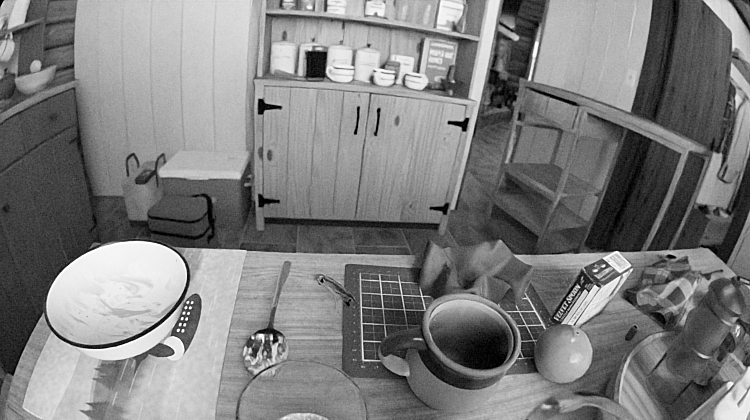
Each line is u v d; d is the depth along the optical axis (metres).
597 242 2.147
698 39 1.393
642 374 0.274
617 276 0.352
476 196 2.689
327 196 1.823
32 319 0.830
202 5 1.522
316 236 1.883
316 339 0.341
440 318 0.297
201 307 0.344
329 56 1.674
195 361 0.282
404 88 1.682
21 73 0.923
